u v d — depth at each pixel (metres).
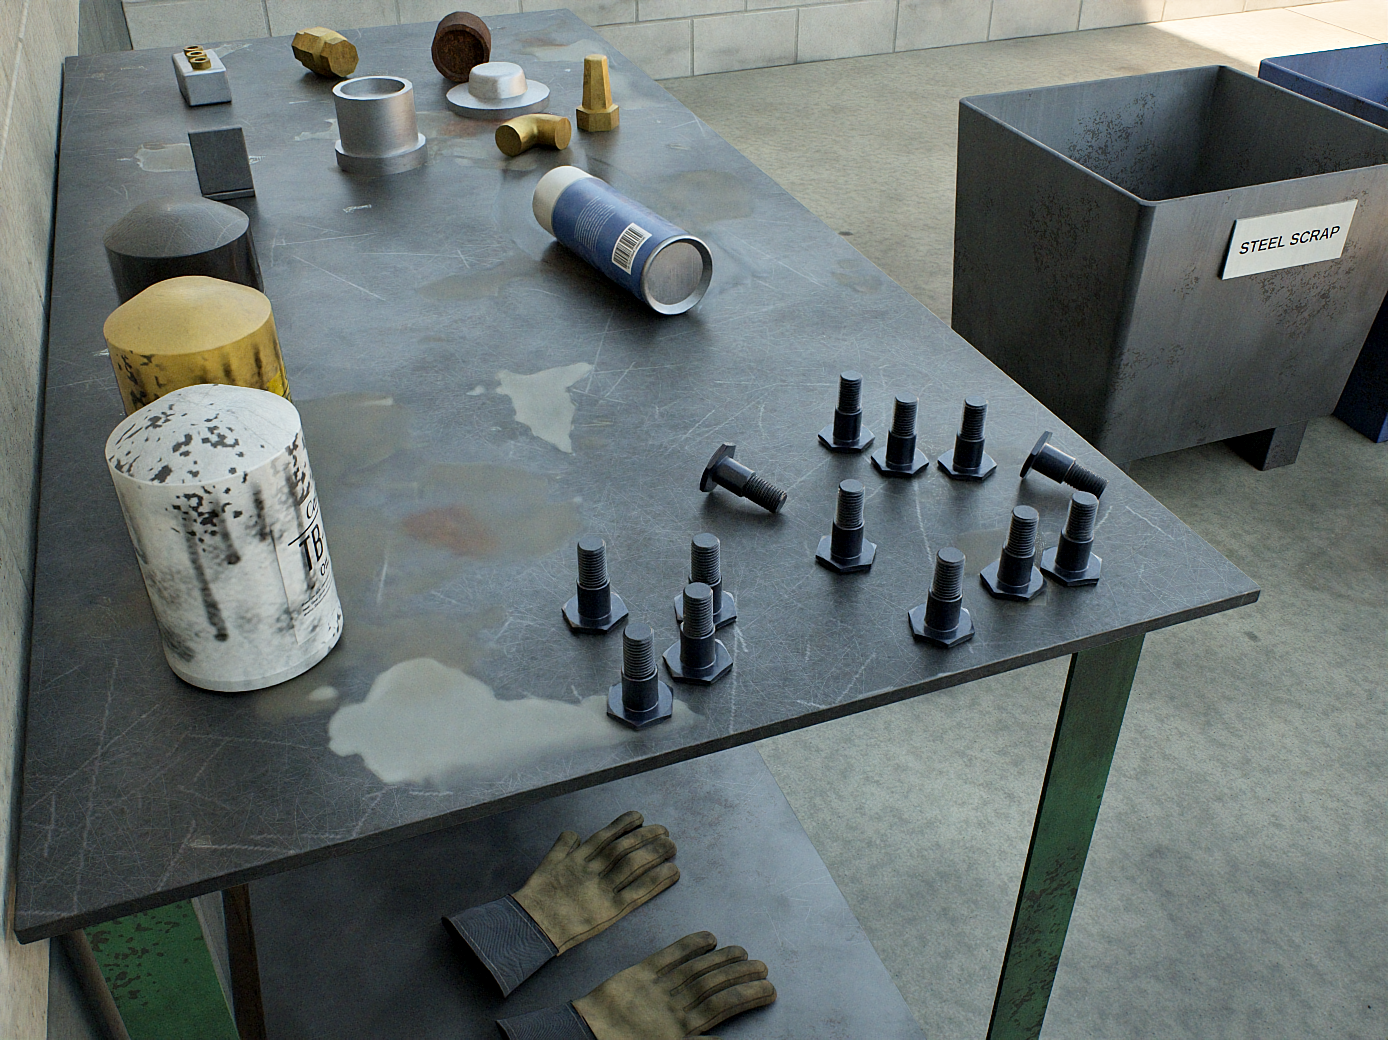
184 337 0.722
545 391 0.953
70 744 0.658
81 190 1.288
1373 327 2.447
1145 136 2.535
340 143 1.345
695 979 1.313
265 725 0.669
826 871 1.439
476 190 1.283
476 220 1.220
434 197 1.268
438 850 1.465
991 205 2.334
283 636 0.678
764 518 0.819
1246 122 2.481
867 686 0.691
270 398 0.663
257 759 0.649
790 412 0.927
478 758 0.649
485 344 1.014
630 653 0.650
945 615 0.714
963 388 0.954
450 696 0.686
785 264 1.136
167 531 0.627
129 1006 0.672
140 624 0.736
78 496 0.842
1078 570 0.764
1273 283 2.128
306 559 0.671
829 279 1.110
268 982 1.325
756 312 1.058
